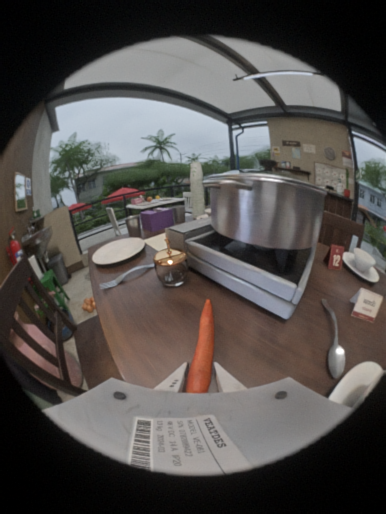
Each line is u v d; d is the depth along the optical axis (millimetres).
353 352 82
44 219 1134
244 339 181
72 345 692
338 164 1347
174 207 769
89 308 1042
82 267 1818
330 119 790
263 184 162
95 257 409
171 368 146
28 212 755
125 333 193
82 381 439
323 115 855
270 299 198
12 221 400
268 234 189
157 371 140
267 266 247
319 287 249
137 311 239
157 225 652
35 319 187
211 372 140
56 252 1420
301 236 177
